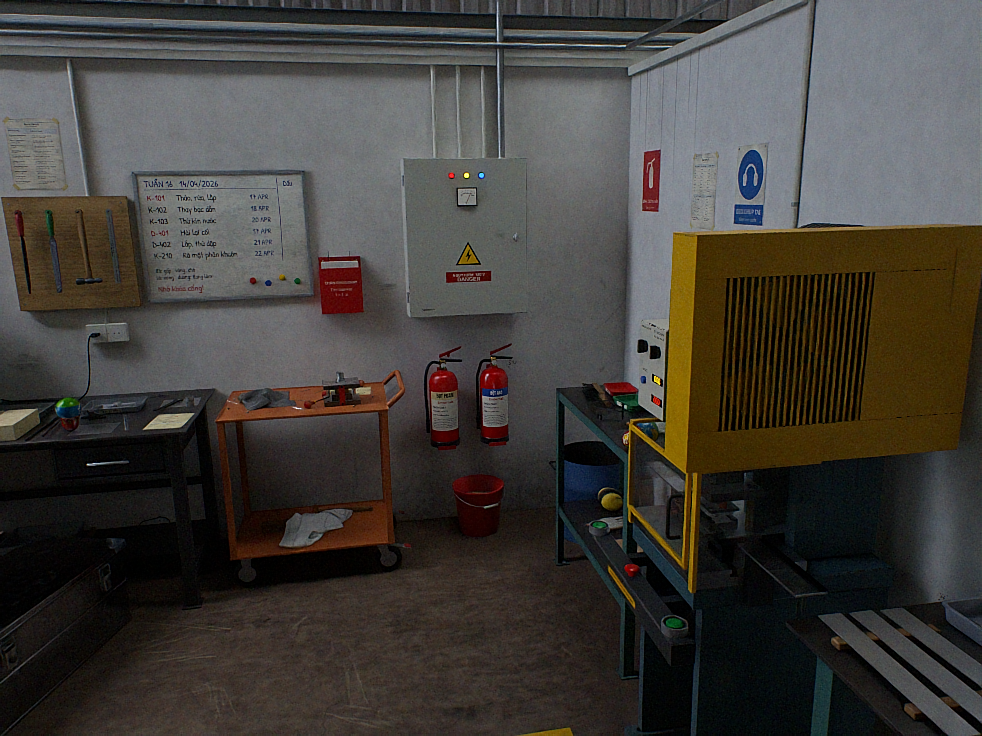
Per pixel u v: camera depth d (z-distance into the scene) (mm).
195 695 2632
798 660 1940
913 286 1614
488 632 2972
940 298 1633
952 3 1762
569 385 3997
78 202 3309
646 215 3606
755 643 1902
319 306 3650
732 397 1591
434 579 3386
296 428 3764
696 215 3090
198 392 3567
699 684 1897
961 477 1815
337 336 3699
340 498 3892
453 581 3366
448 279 3553
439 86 3527
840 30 2152
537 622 3035
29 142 3256
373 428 3841
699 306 1528
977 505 1774
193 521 3651
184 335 3559
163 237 3433
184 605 3200
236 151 3422
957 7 1749
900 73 1933
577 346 3955
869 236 1566
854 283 1589
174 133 3356
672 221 3323
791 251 1540
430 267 3524
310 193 3524
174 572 3494
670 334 1645
